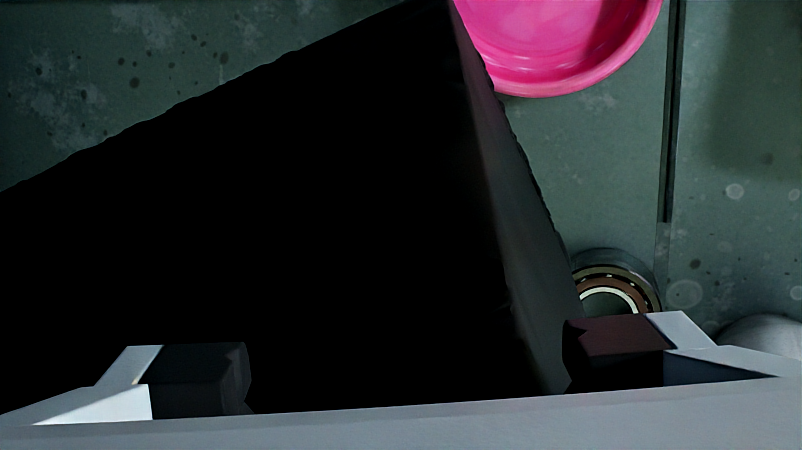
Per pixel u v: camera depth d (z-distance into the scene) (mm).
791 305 520
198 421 71
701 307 529
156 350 116
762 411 64
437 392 120
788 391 67
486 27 487
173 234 212
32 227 270
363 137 211
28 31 537
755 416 64
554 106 504
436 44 246
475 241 149
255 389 140
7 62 546
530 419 66
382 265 156
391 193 178
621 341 109
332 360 138
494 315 129
